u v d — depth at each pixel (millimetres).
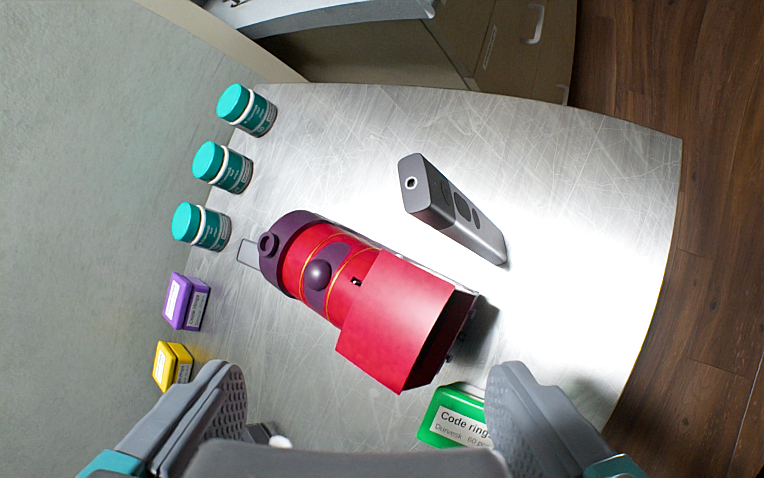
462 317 225
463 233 194
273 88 475
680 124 842
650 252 209
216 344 421
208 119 490
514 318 256
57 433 354
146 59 381
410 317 195
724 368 647
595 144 248
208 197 526
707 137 781
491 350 259
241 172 436
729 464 609
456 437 217
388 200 337
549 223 258
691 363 692
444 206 170
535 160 274
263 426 355
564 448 66
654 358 769
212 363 115
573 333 230
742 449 604
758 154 703
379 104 369
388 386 196
